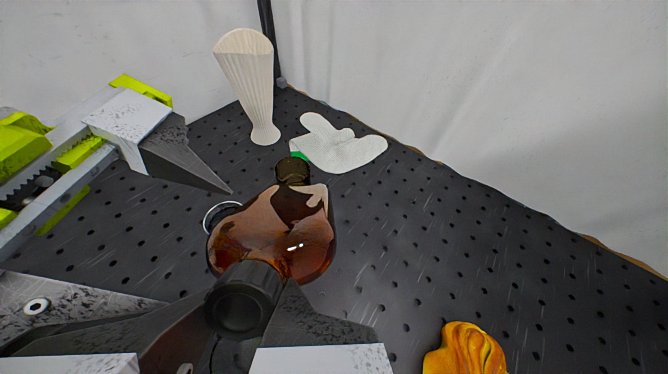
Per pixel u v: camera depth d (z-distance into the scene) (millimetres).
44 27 354
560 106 381
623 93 331
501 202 536
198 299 92
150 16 452
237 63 399
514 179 515
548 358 349
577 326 380
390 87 555
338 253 429
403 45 473
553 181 464
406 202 515
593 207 447
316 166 564
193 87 593
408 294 392
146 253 403
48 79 387
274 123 658
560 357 351
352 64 592
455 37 409
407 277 411
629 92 327
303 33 618
